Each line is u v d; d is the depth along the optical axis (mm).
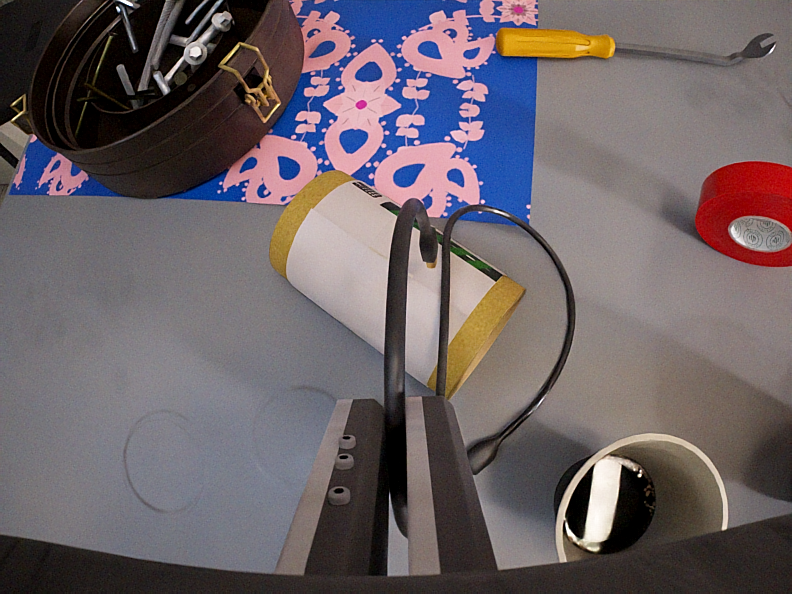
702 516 167
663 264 261
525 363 259
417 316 207
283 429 268
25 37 574
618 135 287
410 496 56
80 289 316
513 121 298
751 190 194
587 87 299
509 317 249
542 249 274
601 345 255
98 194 335
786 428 224
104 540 264
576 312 262
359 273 216
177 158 282
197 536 258
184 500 265
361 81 323
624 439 168
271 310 288
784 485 216
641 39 305
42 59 294
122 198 331
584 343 257
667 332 251
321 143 314
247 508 259
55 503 275
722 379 239
